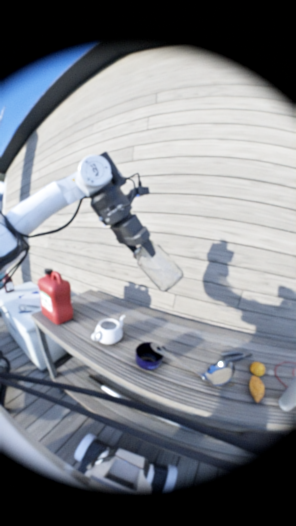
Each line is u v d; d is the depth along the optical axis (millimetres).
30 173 1510
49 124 1212
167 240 869
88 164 235
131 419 631
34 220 256
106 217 322
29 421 588
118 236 398
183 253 838
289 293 566
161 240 887
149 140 778
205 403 328
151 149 787
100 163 243
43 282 656
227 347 586
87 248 1189
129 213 361
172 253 870
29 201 241
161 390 391
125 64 646
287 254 561
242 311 719
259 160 519
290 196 482
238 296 721
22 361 1104
